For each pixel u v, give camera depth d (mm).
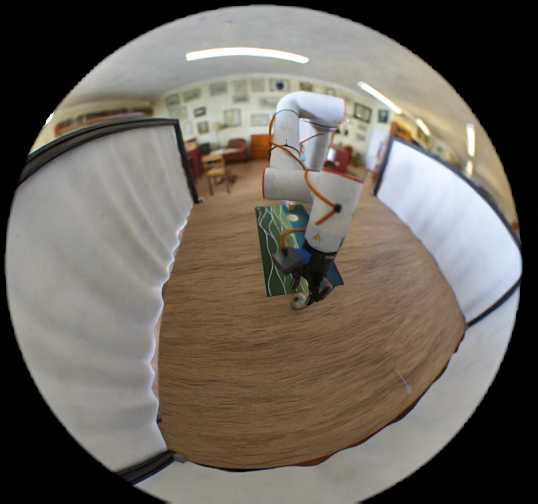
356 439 132
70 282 106
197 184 3138
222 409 236
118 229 258
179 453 107
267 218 694
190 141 3719
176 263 539
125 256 292
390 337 316
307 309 411
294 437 178
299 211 731
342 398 235
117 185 230
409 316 342
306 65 1268
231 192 2631
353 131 3686
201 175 3690
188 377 286
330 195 198
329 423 193
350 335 347
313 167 601
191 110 2802
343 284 454
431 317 310
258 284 471
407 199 641
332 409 220
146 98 1574
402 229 662
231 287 467
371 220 700
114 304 226
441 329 260
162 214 479
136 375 205
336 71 1205
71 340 74
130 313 277
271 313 409
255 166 3840
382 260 512
